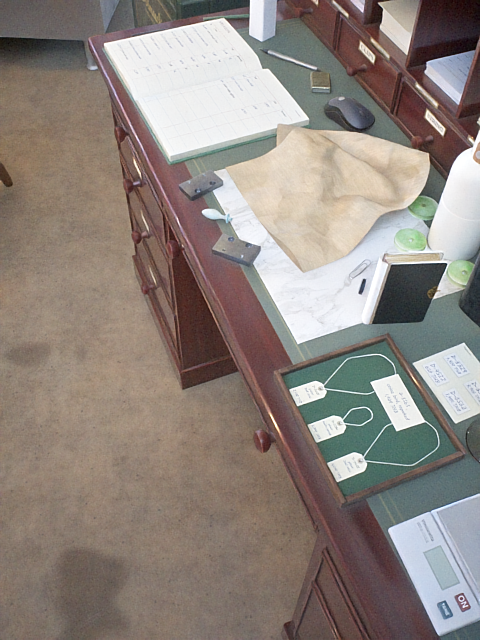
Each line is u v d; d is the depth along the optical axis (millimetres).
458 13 1073
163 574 1442
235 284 960
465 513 722
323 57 1340
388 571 710
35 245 2052
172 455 1618
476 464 788
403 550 711
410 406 827
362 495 747
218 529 1505
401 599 692
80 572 1442
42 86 2589
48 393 1723
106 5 2541
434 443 798
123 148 1522
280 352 887
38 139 2380
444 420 807
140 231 1657
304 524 1514
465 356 885
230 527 1508
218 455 1619
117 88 1265
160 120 1173
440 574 690
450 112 1046
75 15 2442
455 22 1085
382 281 838
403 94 1148
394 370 863
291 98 1220
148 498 1549
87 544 1480
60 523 1509
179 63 1287
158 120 1173
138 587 1424
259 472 1593
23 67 2673
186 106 1199
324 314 926
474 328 915
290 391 841
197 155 1137
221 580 1435
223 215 1034
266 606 1402
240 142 1159
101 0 2470
